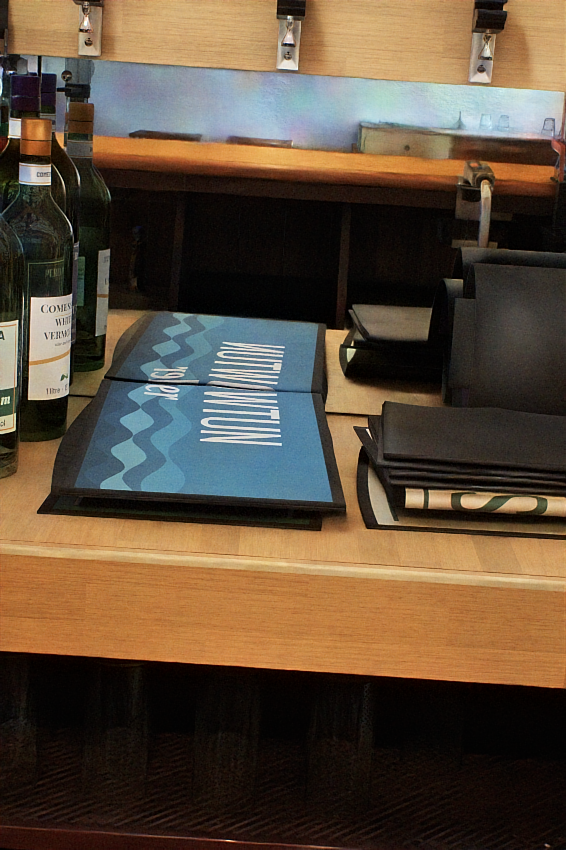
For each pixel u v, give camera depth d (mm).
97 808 1421
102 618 1296
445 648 1299
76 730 1563
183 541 1324
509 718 1660
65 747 1531
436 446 1447
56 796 1434
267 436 1579
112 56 1468
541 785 1514
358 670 1304
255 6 1455
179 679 1704
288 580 1286
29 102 1645
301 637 1298
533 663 1301
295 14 1414
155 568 1285
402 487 1384
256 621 1295
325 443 1568
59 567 1285
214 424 1612
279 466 1474
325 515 1422
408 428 1508
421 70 1468
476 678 1305
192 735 1571
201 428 1593
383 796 1479
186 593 1290
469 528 1406
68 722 1579
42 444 1592
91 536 1321
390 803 1459
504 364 1635
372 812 1442
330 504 1366
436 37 1460
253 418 1648
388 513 1433
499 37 1459
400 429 1502
